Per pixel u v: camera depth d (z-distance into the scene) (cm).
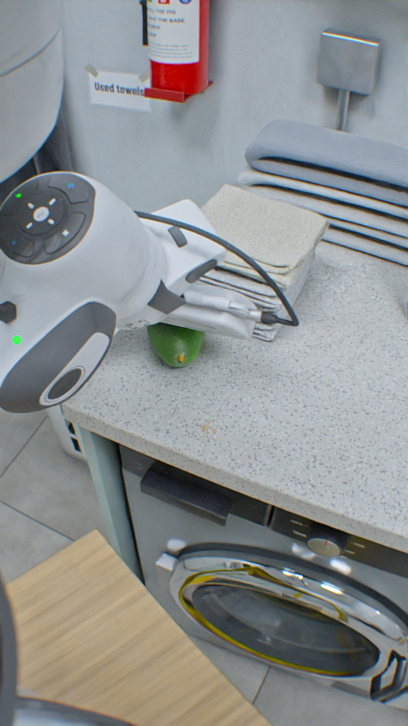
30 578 56.7
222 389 63.5
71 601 55.1
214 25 92.8
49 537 145.7
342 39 80.6
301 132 80.2
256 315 51.6
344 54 82.3
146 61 104.1
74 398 62.4
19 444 166.7
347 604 70.6
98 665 50.3
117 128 119.0
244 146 109.2
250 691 117.5
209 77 101.3
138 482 78.4
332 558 70.0
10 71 18.5
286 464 56.7
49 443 167.3
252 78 97.8
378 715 111.1
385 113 91.1
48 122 23.0
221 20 91.5
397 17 77.4
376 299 74.6
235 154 111.5
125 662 50.6
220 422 60.4
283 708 114.1
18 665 9.8
